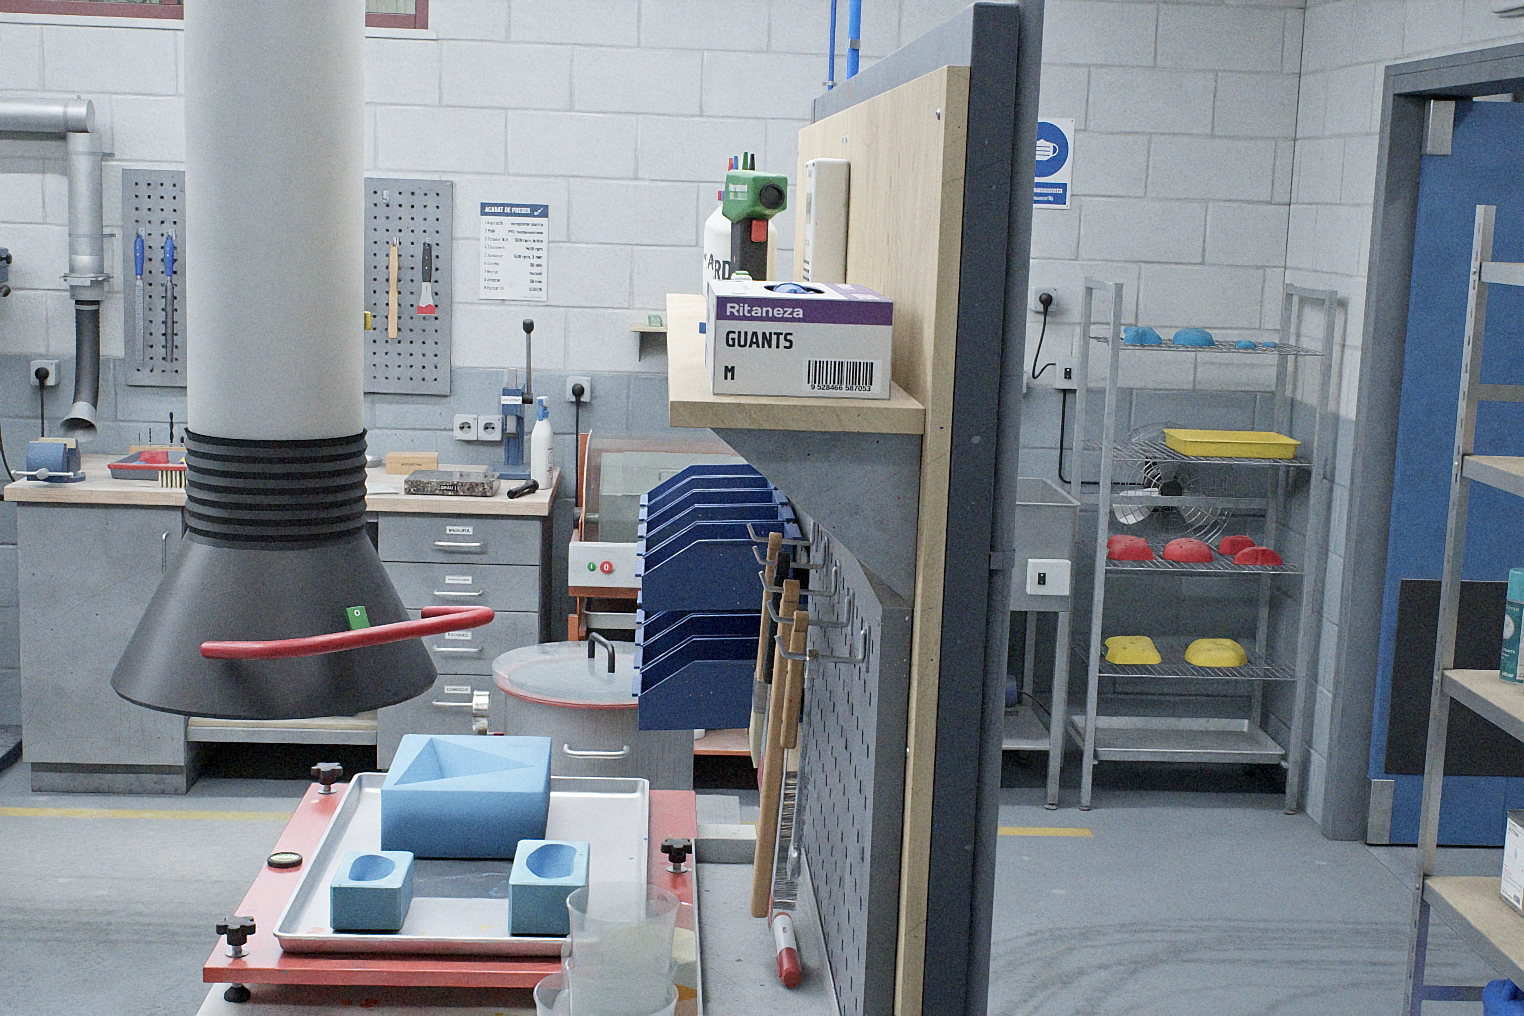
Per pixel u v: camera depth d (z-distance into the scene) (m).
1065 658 5.813
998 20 1.261
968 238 1.282
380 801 2.662
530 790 2.436
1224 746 6.094
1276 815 5.912
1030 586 5.712
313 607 1.791
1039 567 5.705
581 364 6.223
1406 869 5.460
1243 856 5.526
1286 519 6.201
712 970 1.680
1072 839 5.620
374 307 6.142
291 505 1.794
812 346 1.351
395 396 6.211
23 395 6.156
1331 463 5.802
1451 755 5.605
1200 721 6.275
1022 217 1.297
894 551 1.343
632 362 6.230
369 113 6.070
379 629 1.736
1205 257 6.266
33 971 4.435
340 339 1.805
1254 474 6.383
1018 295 1.305
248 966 2.095
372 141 6.084
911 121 1.438
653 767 3.031
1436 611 5.536
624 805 2.683
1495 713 3.420
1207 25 6.148
